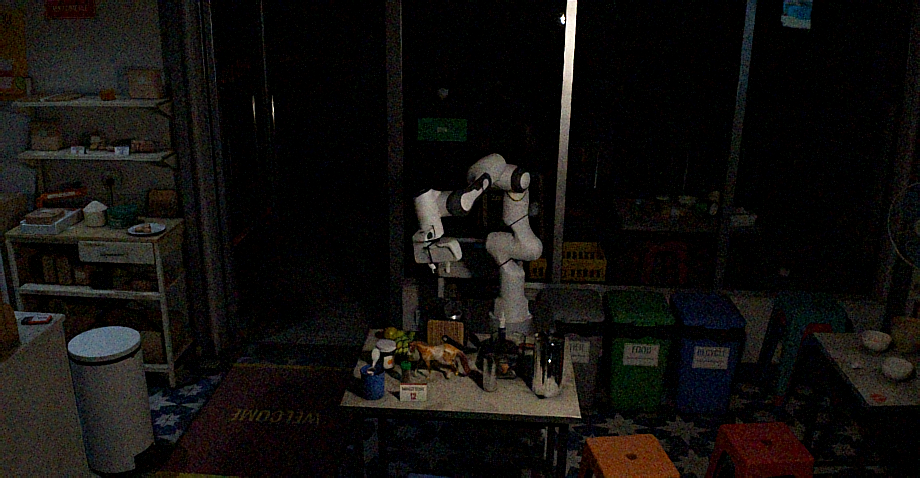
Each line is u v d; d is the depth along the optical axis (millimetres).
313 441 3706
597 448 2895
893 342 3019
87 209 4036
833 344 3070
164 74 4043
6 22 4012
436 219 2868
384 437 3252
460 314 2965
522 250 3294
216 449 3633
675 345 4010
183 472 3458
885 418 3856
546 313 3508
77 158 3984
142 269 4336
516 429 3454
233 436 3739
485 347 3022
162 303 4003
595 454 2857
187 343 4399
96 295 4020
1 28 4024
